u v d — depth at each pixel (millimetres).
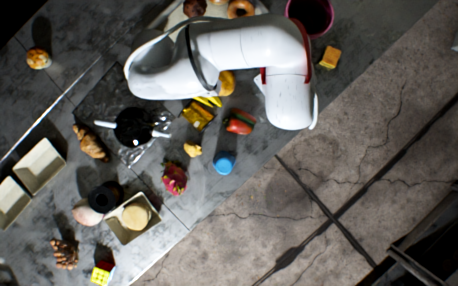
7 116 935
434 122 1921
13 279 977
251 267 1953
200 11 868
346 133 1907
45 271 978
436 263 1846
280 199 1924
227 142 965
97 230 973
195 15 869
